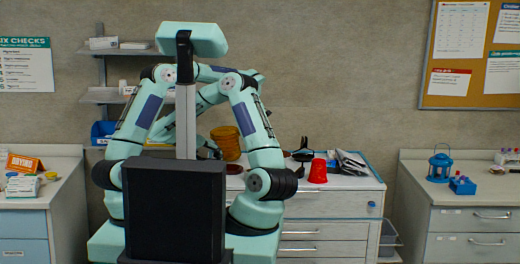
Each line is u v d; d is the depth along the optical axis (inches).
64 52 109.36
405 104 114.28
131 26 107.91
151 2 106.46
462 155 117.61
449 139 117.05
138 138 76.04
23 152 115.34
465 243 101.60
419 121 115.58
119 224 75.29
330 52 110.36
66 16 107.04
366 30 109.04
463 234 100.96
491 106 114.24
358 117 115.03
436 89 112.76
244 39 109.17
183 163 64.93
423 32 109.38
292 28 108.63
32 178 98.66
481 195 100.02
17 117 113.64
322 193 96.97
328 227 99.01
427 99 113.48
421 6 107.68
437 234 100.86
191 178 63.25
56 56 109.60
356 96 113.51
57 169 108.79
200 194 63.80
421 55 110.91
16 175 102.15
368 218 98.82
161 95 78.26
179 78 66.26
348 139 116.62
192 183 63.45
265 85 112.37
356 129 115.91
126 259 67.66
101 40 103.30
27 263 98.88
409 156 117.46
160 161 65.44
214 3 106.75
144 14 107.19
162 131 84.52
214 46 65.14
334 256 101.06
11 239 97.27
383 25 108.77
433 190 101.85
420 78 112.50
